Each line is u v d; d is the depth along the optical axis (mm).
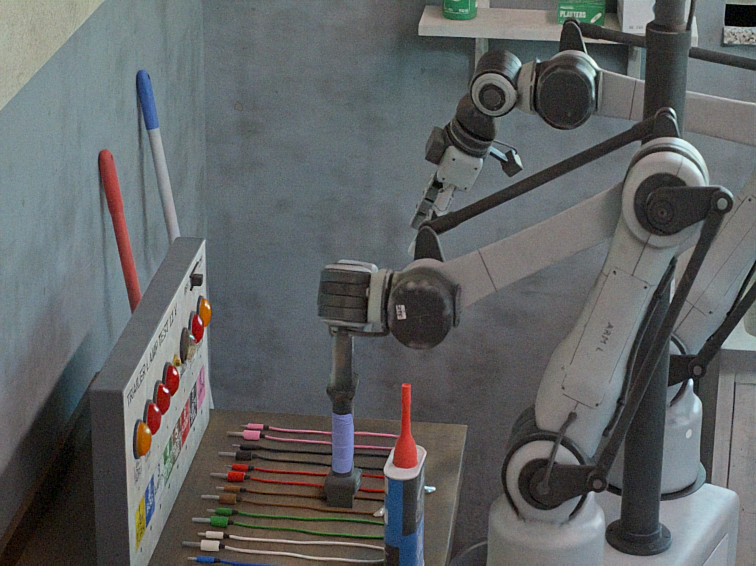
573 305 4176
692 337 2630
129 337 2787
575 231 2306
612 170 4065
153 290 2944
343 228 4182
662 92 2348
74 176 3107
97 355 3309
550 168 2341
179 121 3883
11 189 2770
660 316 2446
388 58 4044
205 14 4062
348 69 4063
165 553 2864
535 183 2347
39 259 2929
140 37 3515
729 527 2673
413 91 4061
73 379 3159
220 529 2929
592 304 2298
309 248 4207
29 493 2915
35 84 2866
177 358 2955
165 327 2873
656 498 2538
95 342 3291
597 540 2389
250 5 4043
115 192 3267
